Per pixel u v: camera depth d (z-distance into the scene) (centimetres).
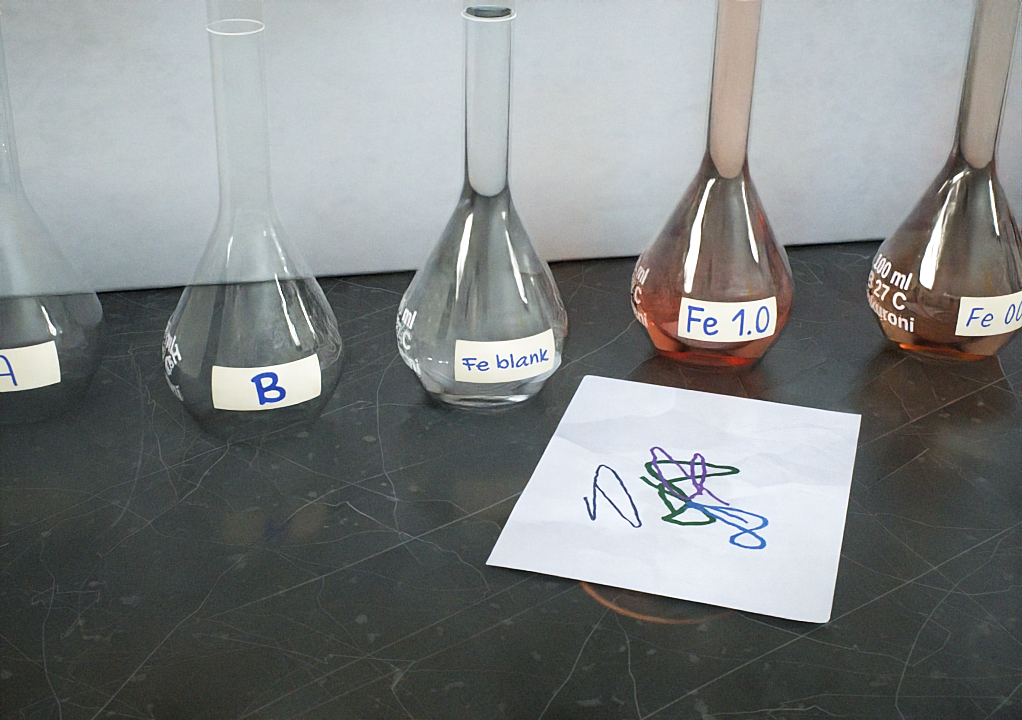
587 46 55.8
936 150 60.8
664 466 45.5
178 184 54.9
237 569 40.4
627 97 57.0
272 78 53.9
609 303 56.3
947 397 50.0
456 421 48.0
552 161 57.6
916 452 46.7
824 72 58.3
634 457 46.0
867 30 57.8
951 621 38.9
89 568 40.3
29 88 52.3
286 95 54.3
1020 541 42.3
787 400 49.6
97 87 52.7
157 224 55.4
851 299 57.0
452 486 44.4
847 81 58.6
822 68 58.2
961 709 35.8
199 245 56.1
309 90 54.4
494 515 43.0
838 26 57.5
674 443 46.8
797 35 57.3
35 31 51.5
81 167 53.9
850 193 60.9
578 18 55.2
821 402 49.5
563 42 55.5
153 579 39.9
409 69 54.8
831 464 45.8
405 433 47.2
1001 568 41.1
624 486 44.4
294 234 56.7
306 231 56.8
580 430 47.5
